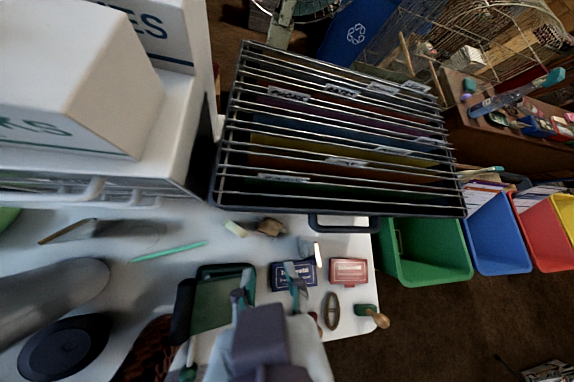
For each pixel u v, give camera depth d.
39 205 0.335
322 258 0.458
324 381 0.093
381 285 1.256
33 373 0.247
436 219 0.666
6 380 0.264
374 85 0.290
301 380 0.091
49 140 0.123
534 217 0.853
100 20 0.109
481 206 0.795
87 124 0.103
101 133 0.114
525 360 1.404
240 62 0.255
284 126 0.256
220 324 0.297
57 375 0.253
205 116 0.309
